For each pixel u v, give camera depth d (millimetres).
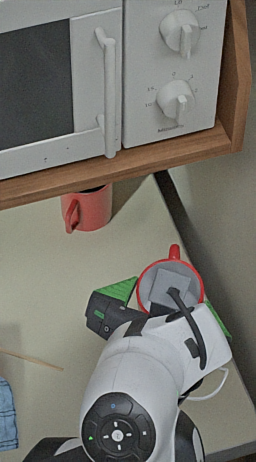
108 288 1347
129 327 1197
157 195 1873
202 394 1666
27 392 1666
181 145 1384
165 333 1180
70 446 1157
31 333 1722
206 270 1853
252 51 1391
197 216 1824
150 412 1062
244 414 1648
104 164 1366
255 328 1669
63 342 1714
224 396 1664
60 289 1767
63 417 1643
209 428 1635
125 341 1167
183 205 1891
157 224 1839
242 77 1304
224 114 1384
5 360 1696
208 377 1682
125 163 1368
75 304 1752
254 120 1446
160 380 1104
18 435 1627
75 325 1731
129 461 1065
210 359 1188
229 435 1629
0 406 1632
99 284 1773
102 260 1799
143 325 1184
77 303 1753
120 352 1147
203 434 1630
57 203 1862
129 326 1200
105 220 1823
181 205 1904
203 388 1671
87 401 1080
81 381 1676
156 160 1370
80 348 1708
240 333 1753
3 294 1761
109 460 1069
